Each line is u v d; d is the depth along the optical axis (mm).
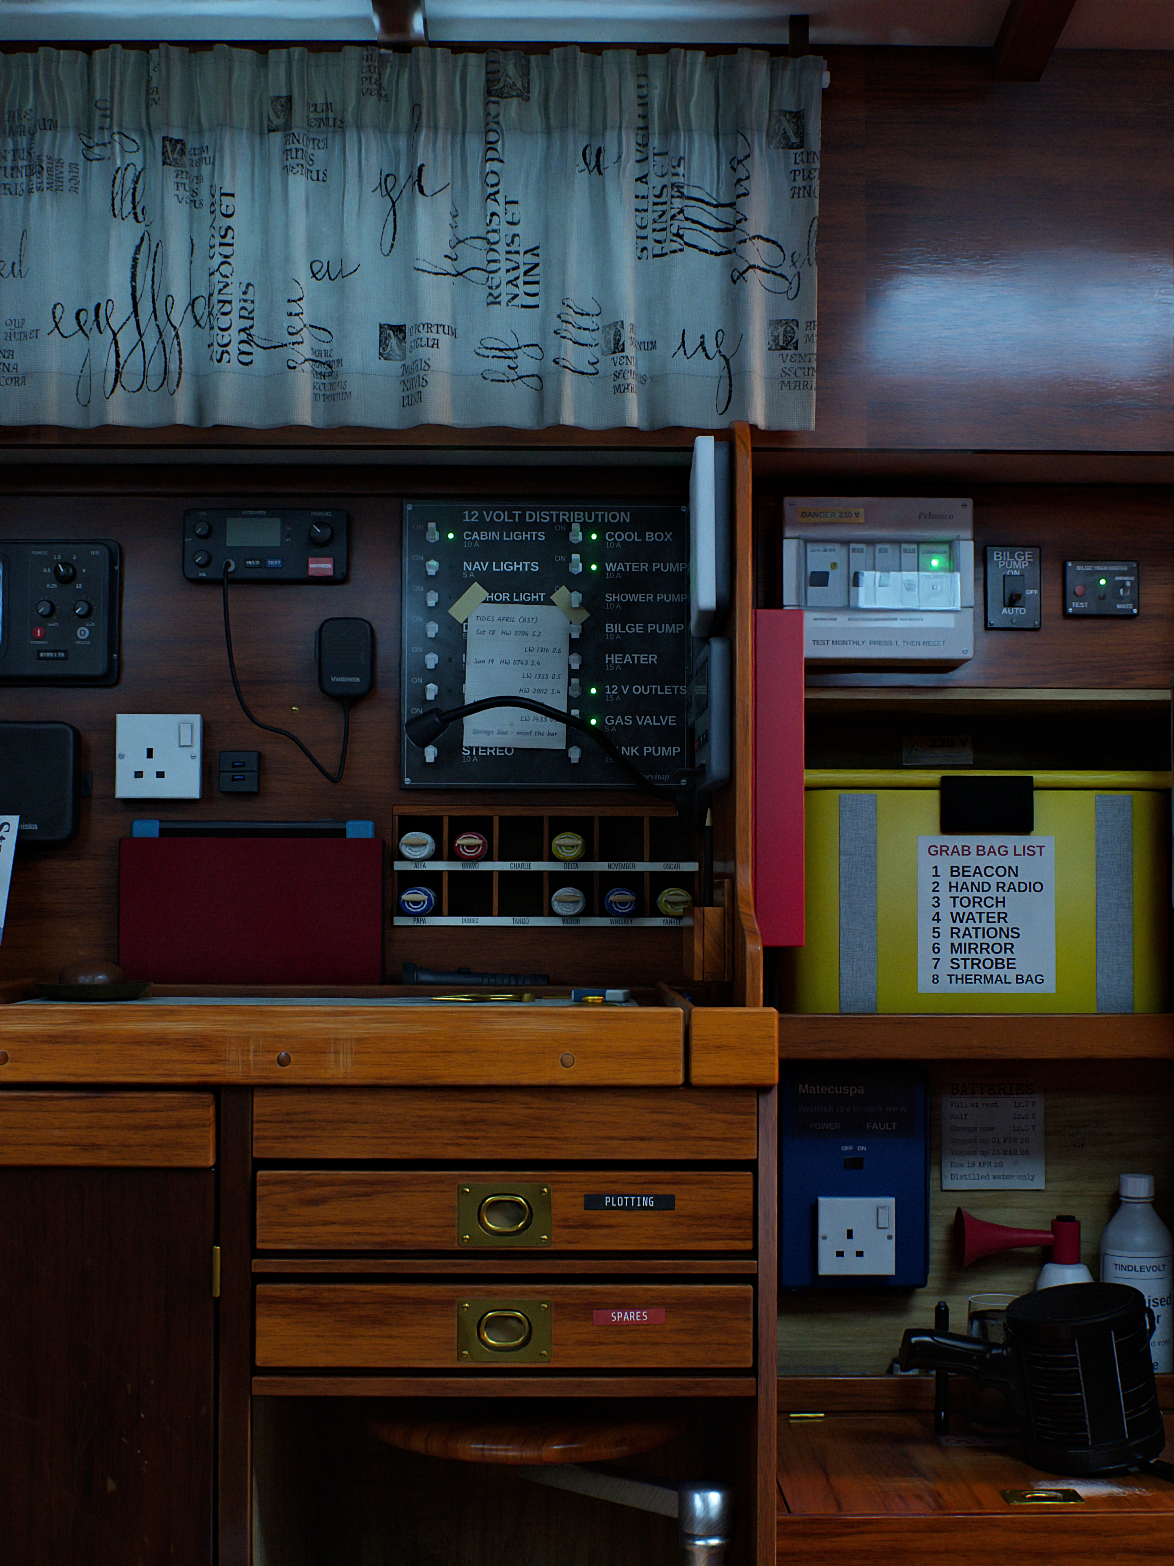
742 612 1986
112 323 2122
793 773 2015
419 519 2348
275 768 2348
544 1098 1745
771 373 2156
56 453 2294
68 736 2307
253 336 2141
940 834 2460
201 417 2163
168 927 2308
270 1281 1748
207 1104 1733
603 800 2352
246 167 2131
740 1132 1746
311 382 2139
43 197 2119
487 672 2340
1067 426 2200
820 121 2138
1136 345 2204
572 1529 2317
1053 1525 2052
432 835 2451
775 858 2011
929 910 2456
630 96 2120
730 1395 1737
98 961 2199
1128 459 2306
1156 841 2474
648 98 2141
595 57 2141
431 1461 2318
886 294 2203
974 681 2428
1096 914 2458
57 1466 1727
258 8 2145
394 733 2352
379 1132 1742
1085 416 2200
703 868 2350
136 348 2139
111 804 2344
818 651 2352
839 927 2454
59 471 2347
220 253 2120
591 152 2150
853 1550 2048
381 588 2358
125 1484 1727
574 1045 1736
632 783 2339
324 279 2149
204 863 2312
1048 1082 2628
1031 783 2454
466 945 2343
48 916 2338
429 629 2329
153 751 2319
